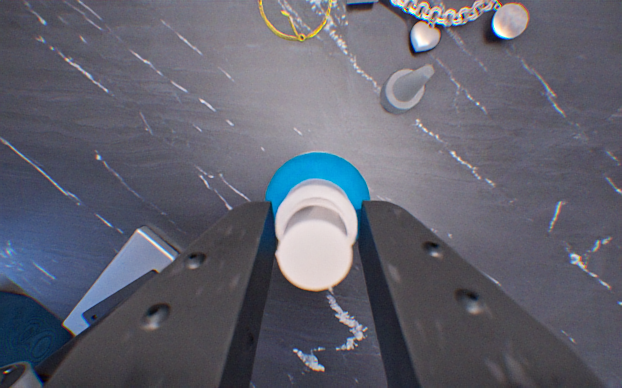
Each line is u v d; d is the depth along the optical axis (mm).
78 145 227
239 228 86
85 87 219
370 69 204
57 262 246
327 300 237
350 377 248
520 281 224
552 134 204
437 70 201
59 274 248
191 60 211
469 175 212
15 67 220
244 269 70
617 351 229
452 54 199
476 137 207
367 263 90
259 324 79
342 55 204
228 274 68
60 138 227
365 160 215
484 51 197
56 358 155
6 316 1059
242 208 97
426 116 207
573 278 221
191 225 233
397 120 209
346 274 232
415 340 52
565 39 193
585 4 189
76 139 226
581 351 231
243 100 213
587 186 209
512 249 220
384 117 209
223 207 229
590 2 188
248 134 217
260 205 98
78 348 52
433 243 75
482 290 62
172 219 233
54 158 230
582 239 215
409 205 219
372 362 244
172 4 205
